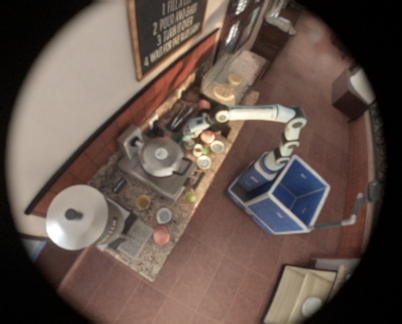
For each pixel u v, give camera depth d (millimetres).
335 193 2296
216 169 1147
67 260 1314
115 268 1532
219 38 1411
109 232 558
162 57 837
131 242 870
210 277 1635
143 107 958
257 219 1821
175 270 1615
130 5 473
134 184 1016
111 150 896
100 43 496
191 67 1248
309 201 1625
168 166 817
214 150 1192
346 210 2161
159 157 825
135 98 824
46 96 430
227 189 1994
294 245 1895
